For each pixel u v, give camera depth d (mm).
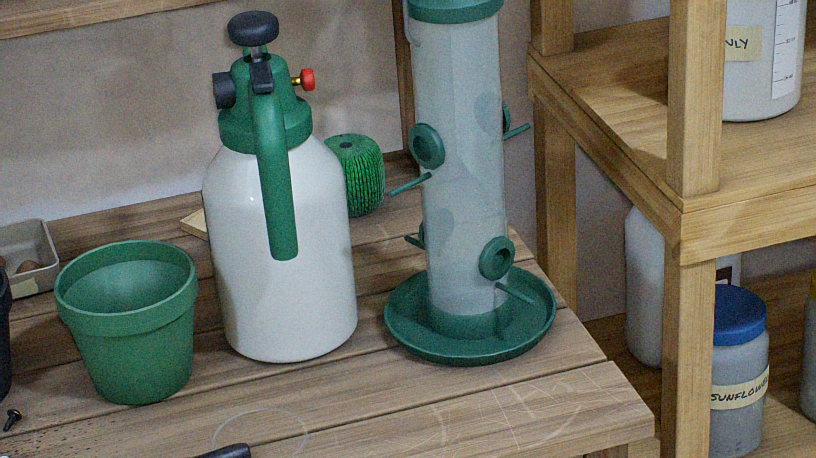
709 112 1362
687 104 1351
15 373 1411
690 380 1509
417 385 1349
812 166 1436
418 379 1356
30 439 1319
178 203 1665
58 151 1661
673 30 1342
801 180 1423
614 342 1901
